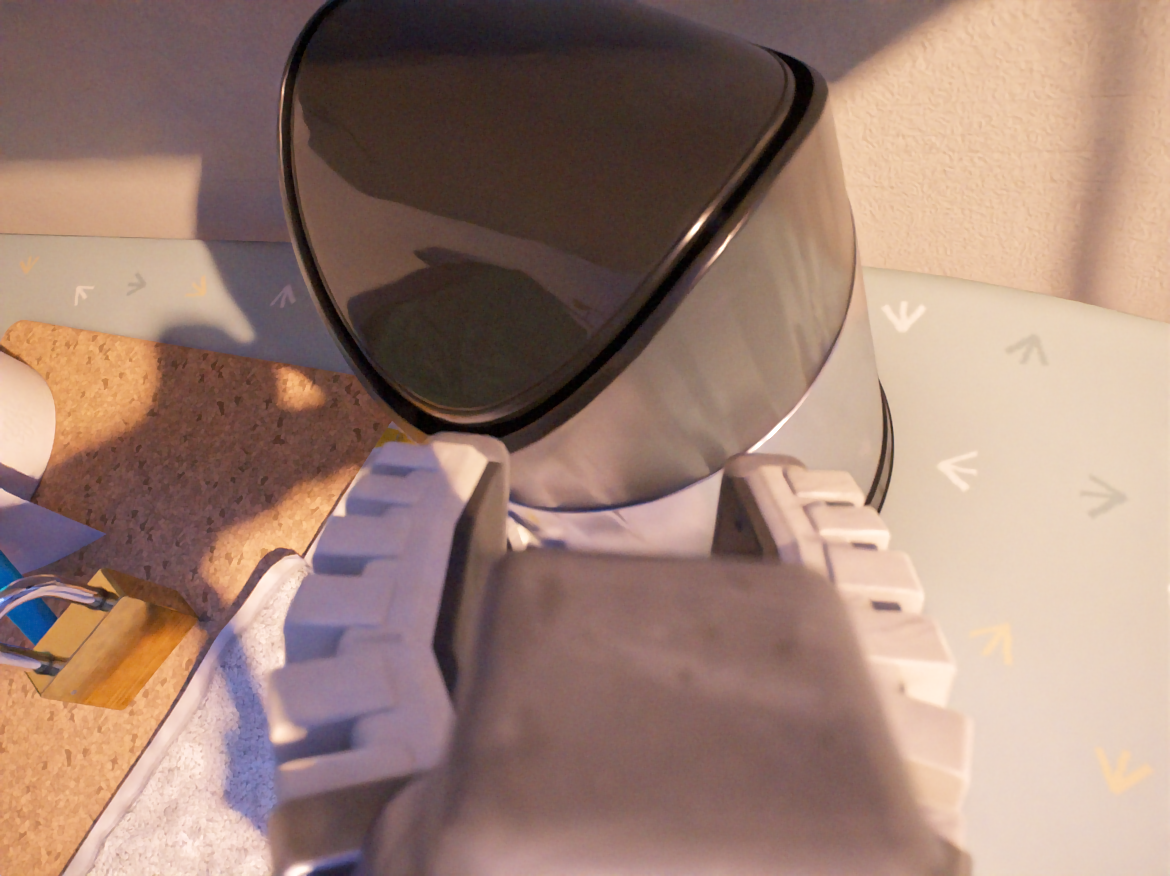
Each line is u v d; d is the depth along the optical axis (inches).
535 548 2.27
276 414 16.48
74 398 18.52
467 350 7.14
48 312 20.11
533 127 6.69
